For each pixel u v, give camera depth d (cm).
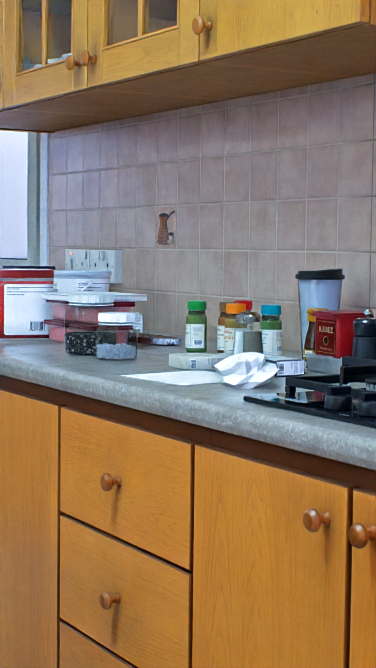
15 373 224.8
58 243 354.4
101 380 195.2
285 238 256.1
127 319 226.0
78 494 207.3
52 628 218.1
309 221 248.6
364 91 232.4
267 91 258.2
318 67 223.2
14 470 231.5
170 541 180.2
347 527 143.8
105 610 199.5
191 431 178.1
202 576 172.5
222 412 163.2
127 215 317.0
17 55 290.5
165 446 180.8
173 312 297.5
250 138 266.5
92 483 202.5
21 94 287.9
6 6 294.4
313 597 149.8
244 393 178.3
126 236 317.7
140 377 196.9
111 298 238.4
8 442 233.8
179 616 178.5
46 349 249.6
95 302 235.9
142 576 188.1
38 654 223.8
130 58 240.5
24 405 226.5
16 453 230.5
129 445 190.7
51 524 217.3
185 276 292.1
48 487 218.0
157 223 302.9
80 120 322.6
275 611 157.0
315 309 215.4
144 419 190.5
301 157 250.4
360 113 233.6
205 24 213.8
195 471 173.5
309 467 153.2
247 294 269.1
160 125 300.8
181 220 293.1
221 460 167.4
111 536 198.3
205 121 282.5
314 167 246.7
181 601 177.9
